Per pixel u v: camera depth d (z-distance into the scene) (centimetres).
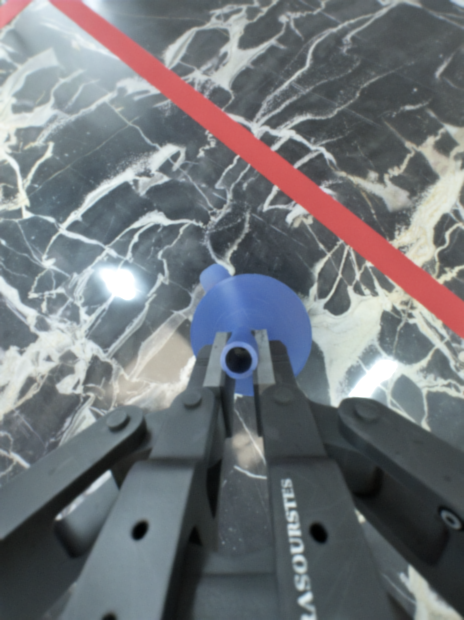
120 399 21.5
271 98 24.5
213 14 26.5
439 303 20.7
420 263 21.3
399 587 18.1
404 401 19.9
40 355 22.6
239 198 23.3
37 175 25.2
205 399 6.4
